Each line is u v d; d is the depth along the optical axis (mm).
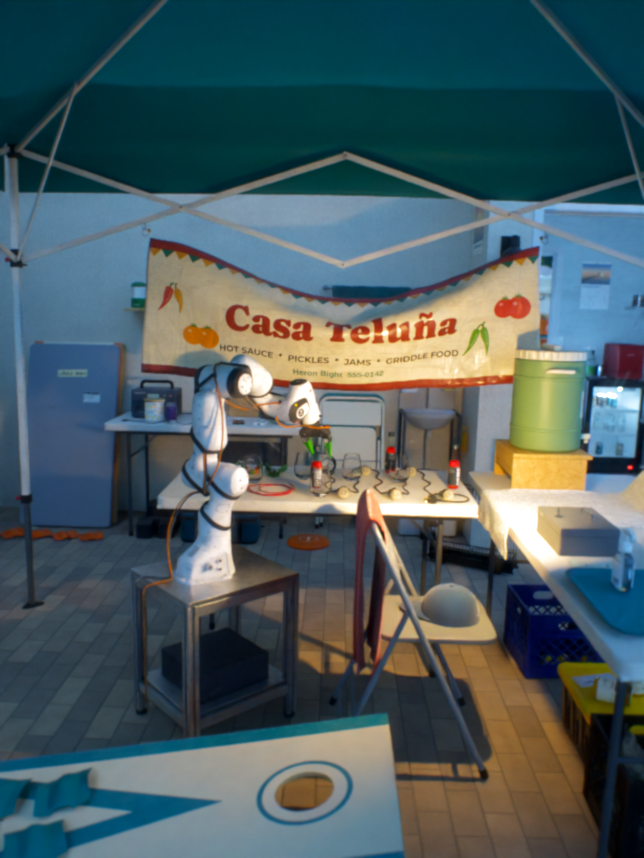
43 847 1676
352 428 4857
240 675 2460
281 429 4346
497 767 2303
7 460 5104
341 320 3187
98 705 2610
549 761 2338
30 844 1679
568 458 2872
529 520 2491
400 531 4688
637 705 2291
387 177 3170
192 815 1750
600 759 2024
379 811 1662
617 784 1892
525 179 3154
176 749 2049
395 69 2542
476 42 2402
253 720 2544
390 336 3116
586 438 3019
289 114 2828
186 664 2242
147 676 2537
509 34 2362
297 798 2135
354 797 1725
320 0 2226
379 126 2927
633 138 2965
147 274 3202
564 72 2547
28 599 3458
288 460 5056
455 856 1913
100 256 4856
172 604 2278
